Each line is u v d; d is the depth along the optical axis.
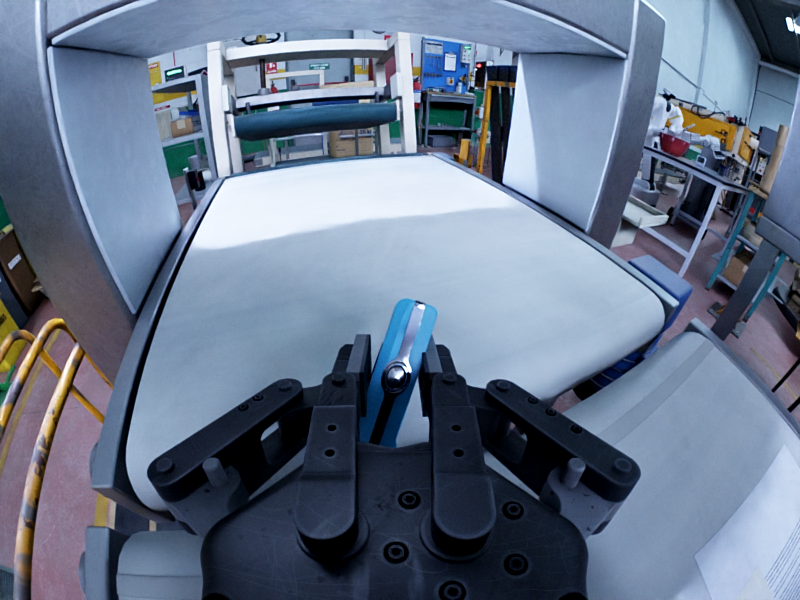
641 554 0.107
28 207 0.148
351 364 0.115
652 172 2.207
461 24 0.318
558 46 0.342
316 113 0.946
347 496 0.050
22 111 0.101
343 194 0.556
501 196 0.580
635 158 0.405
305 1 0.216
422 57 3.782
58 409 0.222
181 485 0.054
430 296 0.312
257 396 0.089
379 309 0.293
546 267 0.366
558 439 0.072
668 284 0.357
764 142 1.614
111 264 0.229
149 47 0.226
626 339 0.284
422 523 0.051
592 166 0.417
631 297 0.320
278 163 2.311
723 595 0.058
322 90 1.074
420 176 0.665
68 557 0.333
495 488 0.060
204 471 0.061
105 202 0.219
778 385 0.745
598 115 0.372
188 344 0.243
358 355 0.122
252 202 0.533
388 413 0.122
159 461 0.055
